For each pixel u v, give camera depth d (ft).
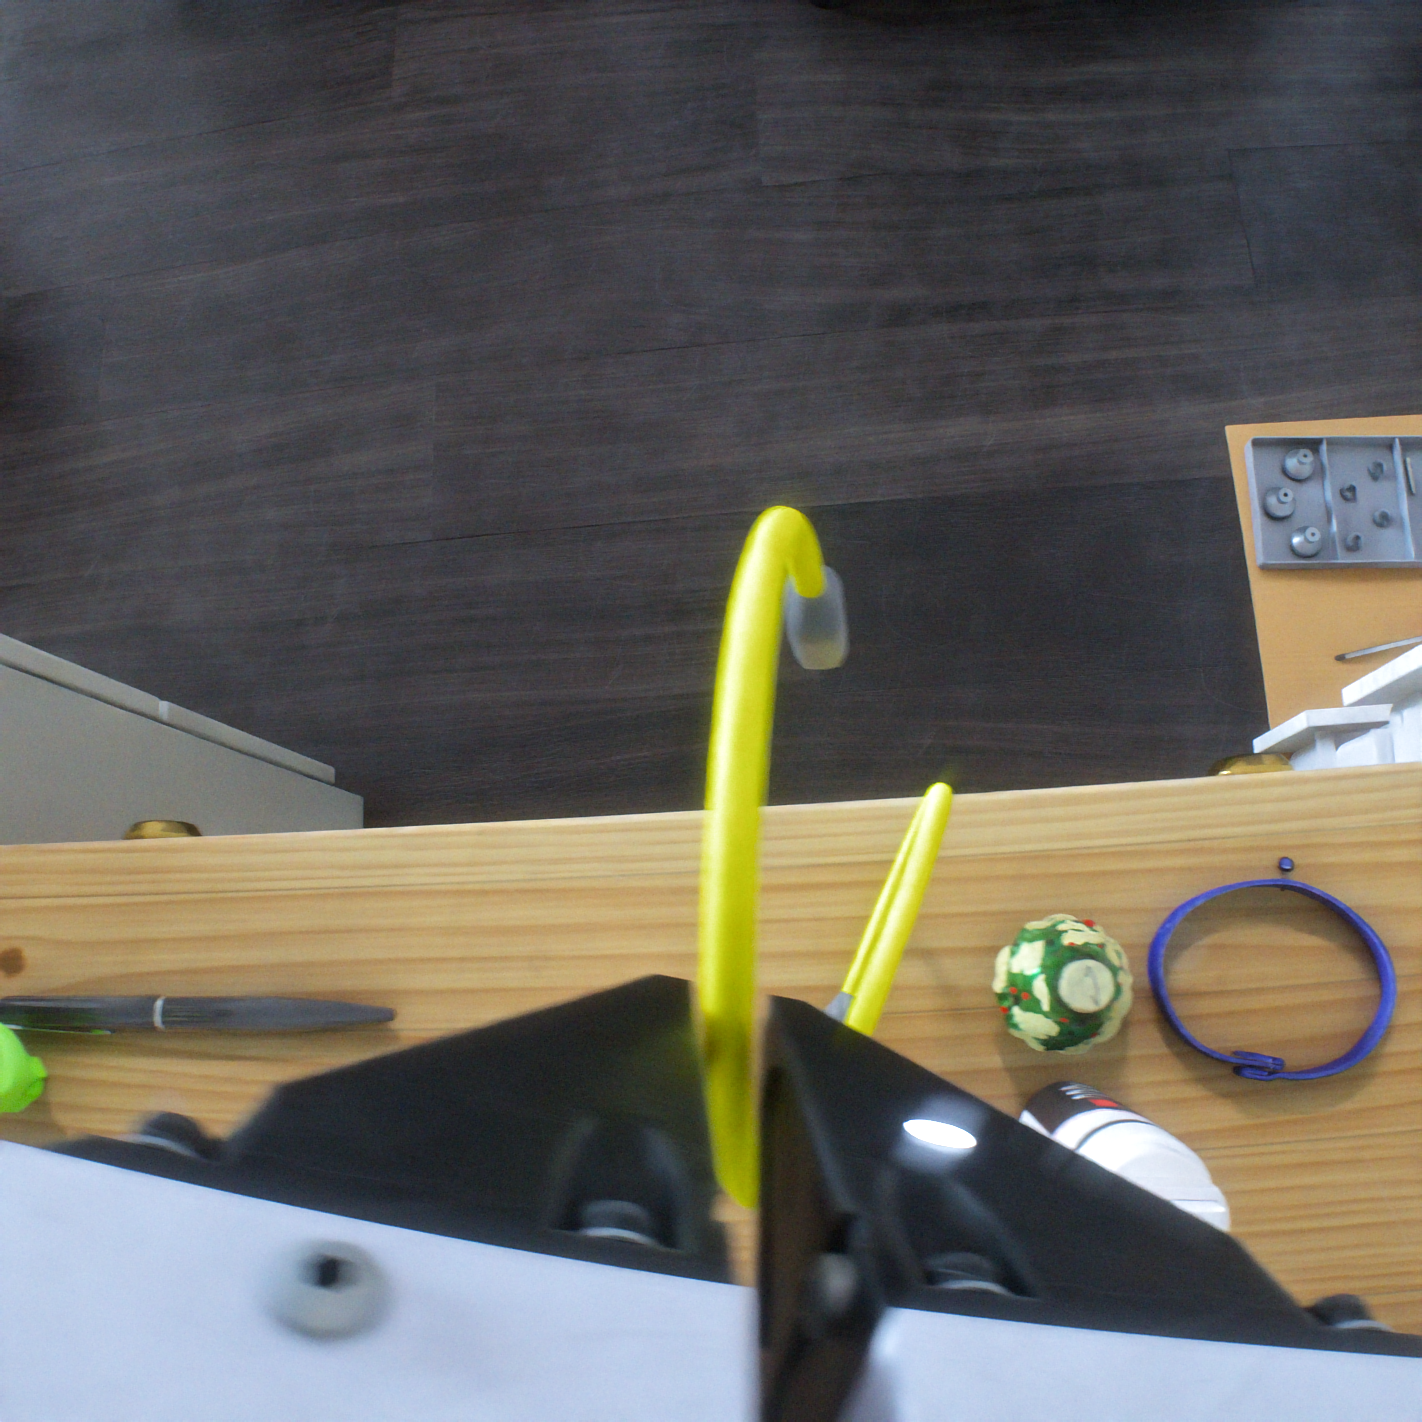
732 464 4.105
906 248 4.201
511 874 1.213
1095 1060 1.108
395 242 4.465
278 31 4.779
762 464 4.092
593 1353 0.197
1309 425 3.872
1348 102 4.128
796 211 4.285
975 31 4.368
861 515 4.014
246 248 4.551
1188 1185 0.679
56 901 1.267
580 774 3.941
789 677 3.928
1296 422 3.880
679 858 1.196
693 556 4.054
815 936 1.165
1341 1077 1.076
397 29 4.698
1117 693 3.787
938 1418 0.198
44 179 4.774
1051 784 3.753
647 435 4.165
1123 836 1.149
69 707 2.490
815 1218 0.295
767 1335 0.330
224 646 4.196
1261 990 1.102
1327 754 3.286
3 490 4.460
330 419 4.334
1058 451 3.978
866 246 4.221
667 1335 0.203
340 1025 1.172
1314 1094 1.076
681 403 4.176
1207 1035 1.100
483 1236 0.224
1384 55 4.153
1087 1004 0.935
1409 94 4.108
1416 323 3.923
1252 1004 1.101
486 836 1.224
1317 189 4.070
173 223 4.627
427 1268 0.205
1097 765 3.748
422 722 4.044
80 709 2.528
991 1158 0.316
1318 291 3.989
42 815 2.374
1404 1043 1.075
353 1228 0.209
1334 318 3.962
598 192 4.402
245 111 4.705
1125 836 1.149
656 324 4.253
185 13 4.877
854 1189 0.281
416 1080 0.291
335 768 4.048
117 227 4.662
